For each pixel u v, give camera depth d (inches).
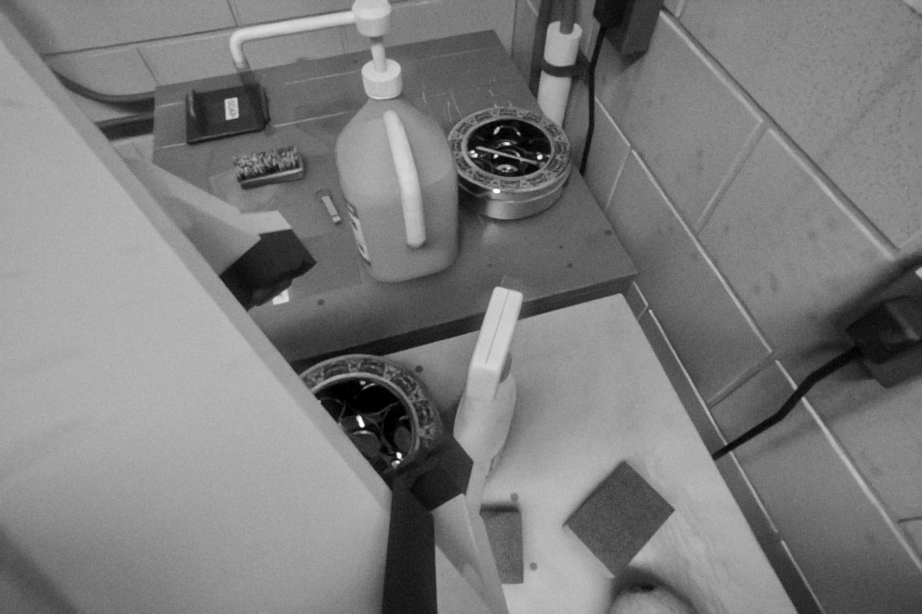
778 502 26.72
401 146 19.74
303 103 36.64
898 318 15.08
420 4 41.76
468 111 36.13
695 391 32.02
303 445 2.36
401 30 43.16
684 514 21.81
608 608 18.38
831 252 19.91
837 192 19.16
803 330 22.25
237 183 32.36
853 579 23.04
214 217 3.44
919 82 15.50
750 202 23.42
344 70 38.76
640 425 23.92
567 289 28.03
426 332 27.27
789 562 27.13
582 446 23.40
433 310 27.30
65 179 2.11
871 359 16.19
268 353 2.57
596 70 33.89
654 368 25.49
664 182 29.62
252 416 2.20
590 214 30.94
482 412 17.79
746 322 25.72
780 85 20.24
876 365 17.32
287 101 36.77
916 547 19.58
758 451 27.28
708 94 24.28
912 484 19.07
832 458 22.42
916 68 15.49
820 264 20.54
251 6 38.17
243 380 2.28
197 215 3.36
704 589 20.30
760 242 23.43
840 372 20.90
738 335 26.58
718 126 24.18
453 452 4.44
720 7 22.22
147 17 36.79
